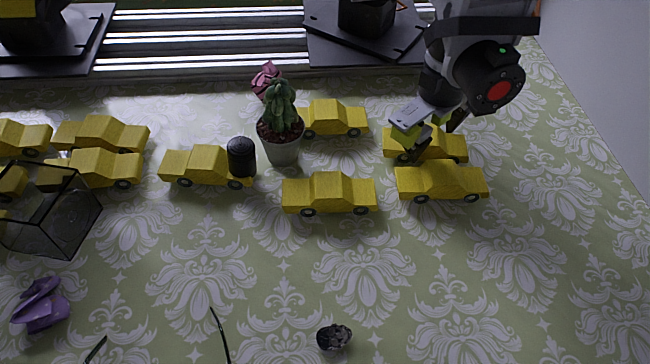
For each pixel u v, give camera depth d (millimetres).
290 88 519
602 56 633
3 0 338
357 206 528
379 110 668
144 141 592
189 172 540
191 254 504
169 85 691
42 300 447
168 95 676
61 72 647
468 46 425
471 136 638
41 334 442
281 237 521
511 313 470
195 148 555
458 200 564
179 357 431
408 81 714
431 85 490
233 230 526
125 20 753
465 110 569
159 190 560
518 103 688
